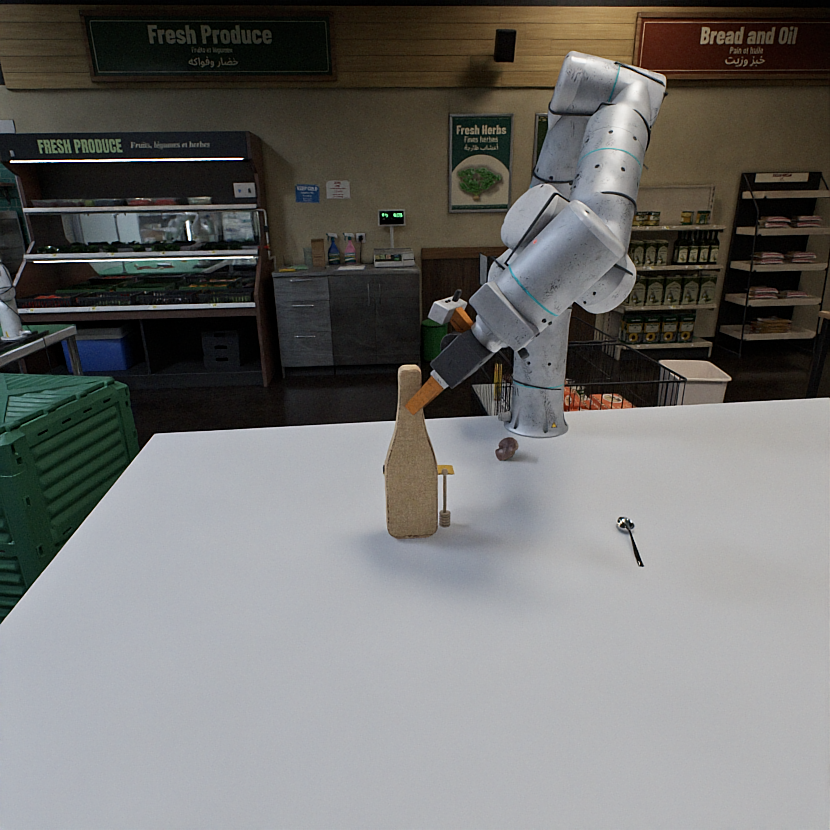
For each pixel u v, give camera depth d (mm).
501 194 5224
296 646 755
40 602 846
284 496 1140
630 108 942
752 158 5276
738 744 610
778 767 585
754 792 561
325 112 4907
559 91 1018
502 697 672
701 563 911
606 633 768
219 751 612
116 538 1005
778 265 5235
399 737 624
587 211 723
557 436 1405
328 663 726
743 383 4708
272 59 4718
